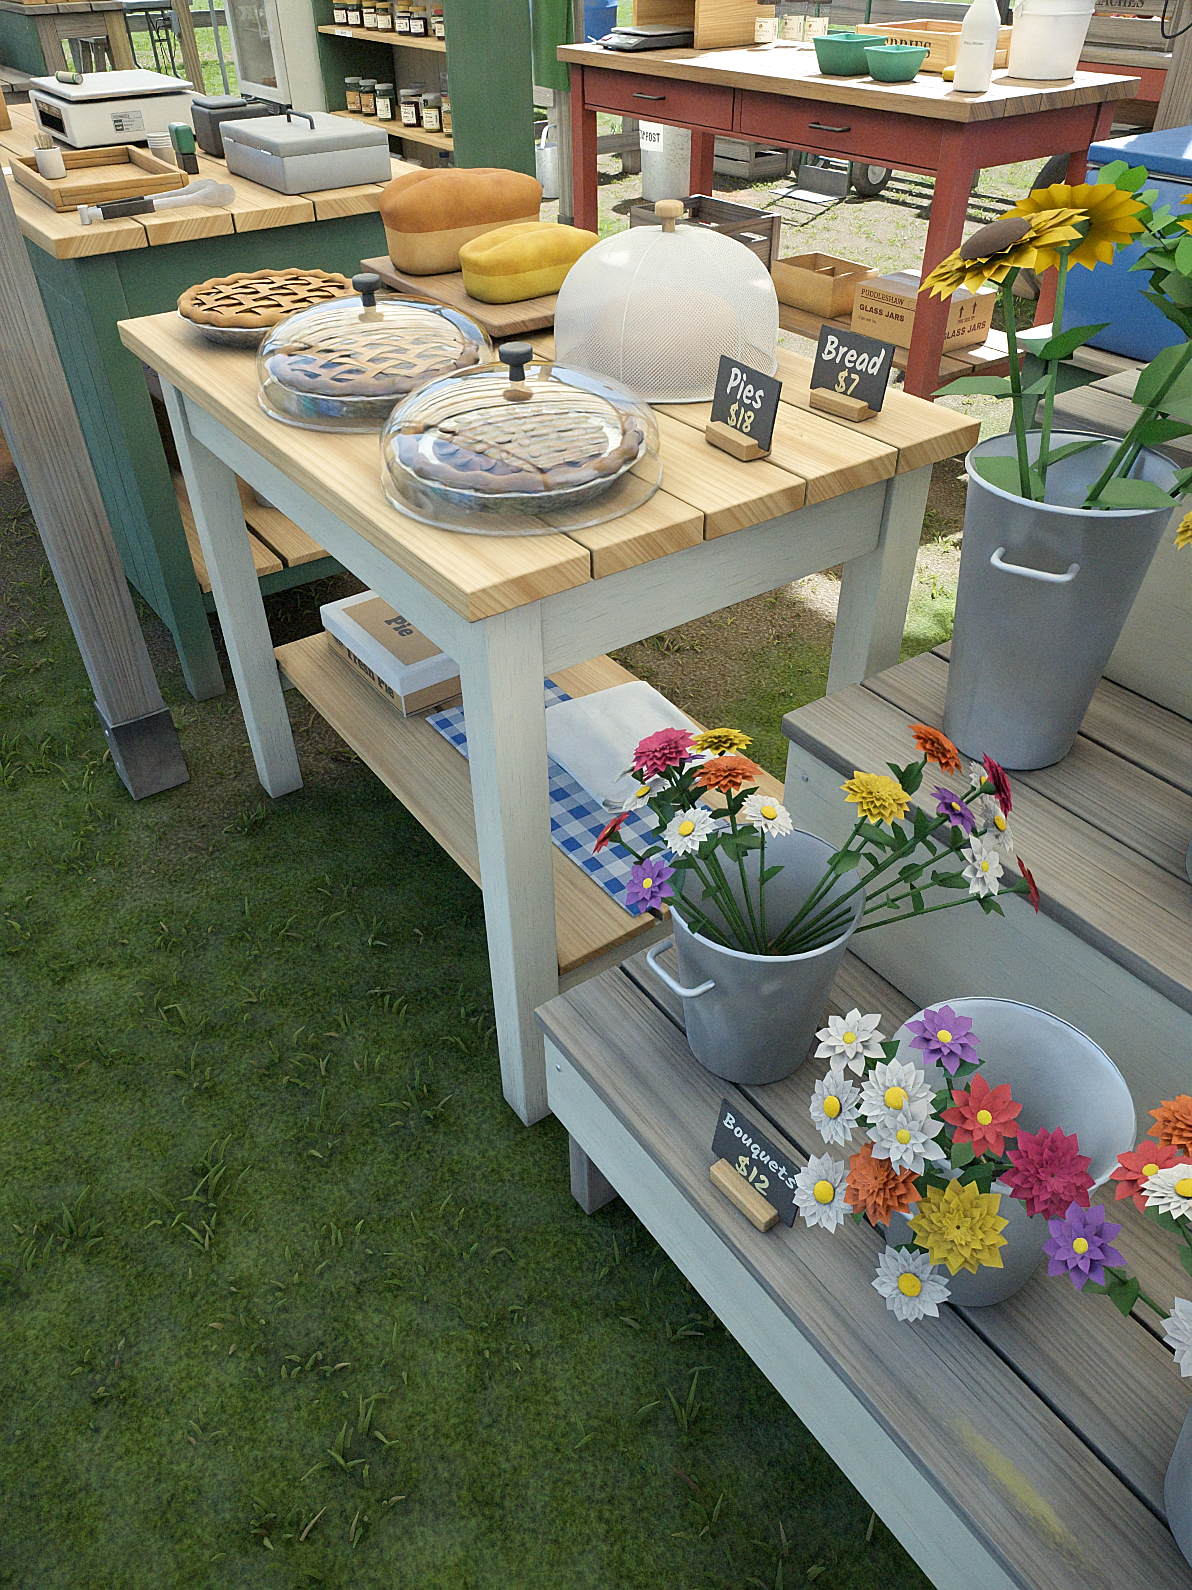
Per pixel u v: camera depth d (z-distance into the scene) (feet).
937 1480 2.718
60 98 7.426
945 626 8.010
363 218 6.468
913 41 9.499
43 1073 5.063
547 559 3.207
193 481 5.399
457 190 5.080
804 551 3.993
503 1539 3.600
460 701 5.828
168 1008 5.350
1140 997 3.026
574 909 4.625
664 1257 4.337
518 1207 4.511
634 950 4.646
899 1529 3.025
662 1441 3.821
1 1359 4.070
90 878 6.056
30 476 5.389
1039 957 3.282
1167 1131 2.230
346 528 4.019
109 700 6.195
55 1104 4.932
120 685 6.188
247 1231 4.447
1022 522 3.051
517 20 14.646
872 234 17.140
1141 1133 3.206
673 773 3.122
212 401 4.335
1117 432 3.594
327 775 6.755
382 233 6.573
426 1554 3.571
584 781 5.154
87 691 7.370
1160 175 7.629
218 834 6.343
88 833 6.367
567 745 5.444
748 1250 3.171
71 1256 4.376
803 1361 3.136
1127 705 3.863
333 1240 4.394
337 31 16.457
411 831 6.338
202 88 25.849
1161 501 2.957
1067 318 8.515
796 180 20.421
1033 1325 2.991
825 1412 3.141
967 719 3.558
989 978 3.493
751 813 3.011
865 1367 2.915
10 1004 5.384
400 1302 4.213
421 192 5.021
